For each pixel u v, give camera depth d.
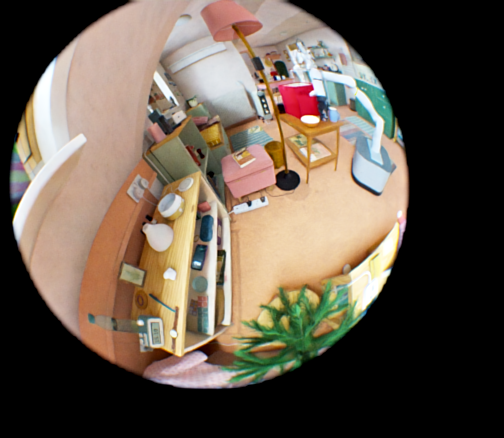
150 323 0.185
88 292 0.171
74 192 0.204
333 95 1.225
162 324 0.217
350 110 0.987
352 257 0.305
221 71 1.726
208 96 2.134
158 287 0.342
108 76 0.161
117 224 0.453
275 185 1.088
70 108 0.102
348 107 1.063
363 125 0.645
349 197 0.554
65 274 0.106
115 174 0.450
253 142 1.761
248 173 0.897
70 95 0.080
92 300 0.162
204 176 0.891
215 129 1.467
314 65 1.148
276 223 0.852
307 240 0.628
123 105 0.318
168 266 0.397
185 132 1.138
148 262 0.448
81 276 0.185
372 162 0.292
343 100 1.103
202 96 2.136
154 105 0.944
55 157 0.078
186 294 0.301
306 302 0.130
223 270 0.720
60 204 0.145
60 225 0.140
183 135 1.160
